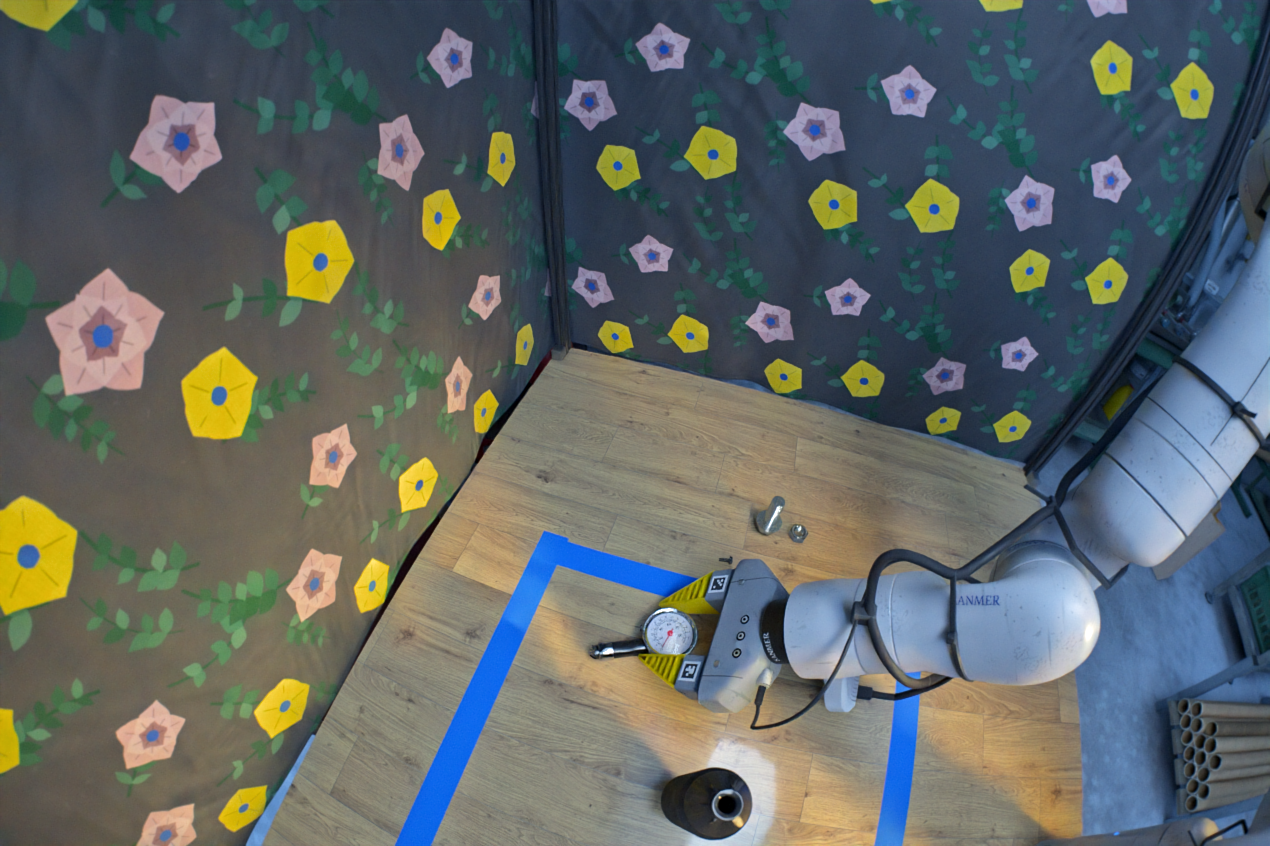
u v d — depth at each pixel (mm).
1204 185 228
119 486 165
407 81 291
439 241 418
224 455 242
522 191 523
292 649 323
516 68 409
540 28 389
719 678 326
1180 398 128
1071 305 425
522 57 410
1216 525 967
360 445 388
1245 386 95
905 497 576
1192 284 1054
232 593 257
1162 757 764
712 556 517
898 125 378
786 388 690
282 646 310
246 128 184
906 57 321
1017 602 186
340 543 380
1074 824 270
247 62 160
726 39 375
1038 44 244
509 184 488
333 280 300
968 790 325
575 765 366
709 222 547
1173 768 721
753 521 549
